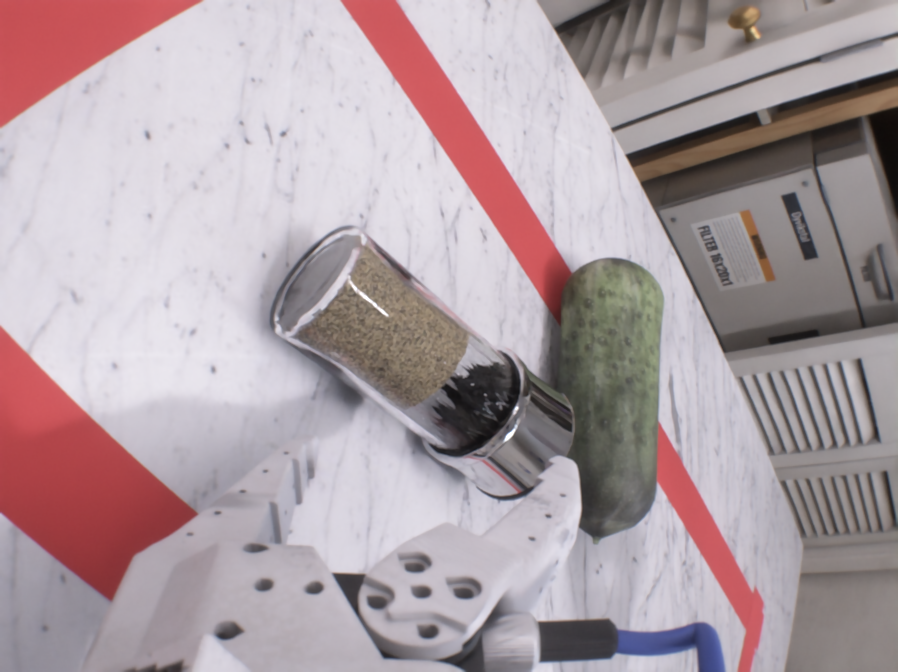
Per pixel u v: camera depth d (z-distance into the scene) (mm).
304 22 249
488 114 337
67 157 169
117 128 183
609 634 111
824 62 510
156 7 197
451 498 267
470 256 304
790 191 1068
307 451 172
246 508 139
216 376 197
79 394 163
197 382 192
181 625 91
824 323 1221
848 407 1177
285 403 215
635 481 287
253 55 227
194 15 209
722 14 624
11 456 146
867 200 1008
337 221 246
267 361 213
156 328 185
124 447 171
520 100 365
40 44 164
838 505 1382
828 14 495
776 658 571
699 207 1172
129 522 167
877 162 1150
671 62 613
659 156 1266
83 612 151
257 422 206
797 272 1172
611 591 349
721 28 602
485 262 312
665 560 405
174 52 201
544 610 300
